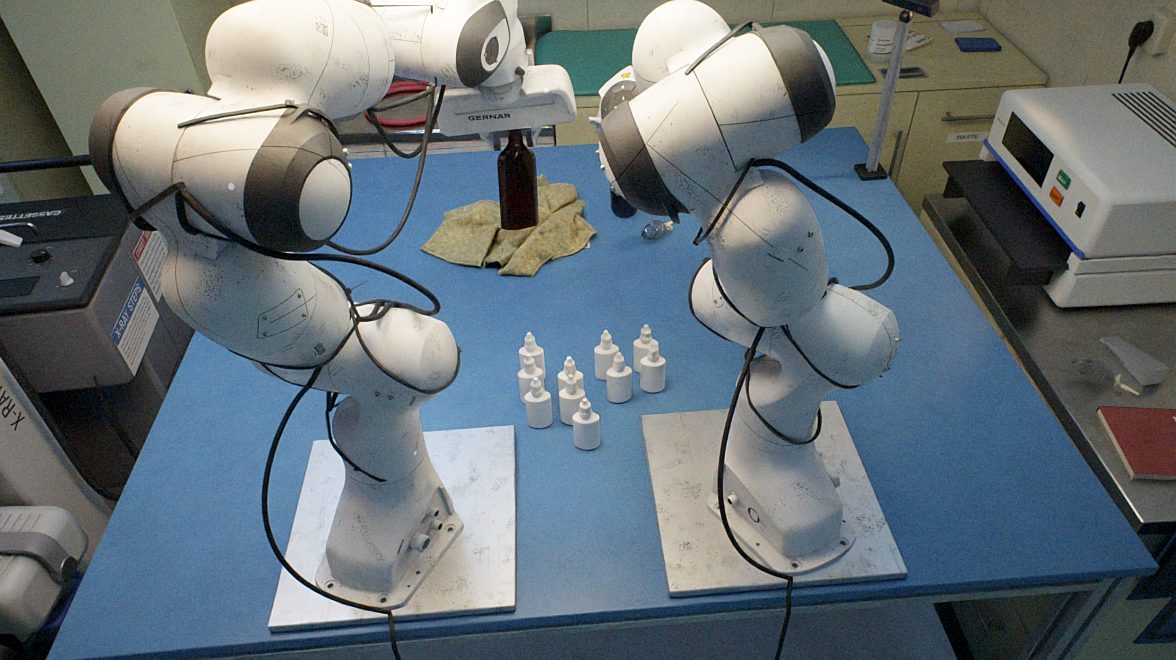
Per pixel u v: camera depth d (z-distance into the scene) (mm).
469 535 1159
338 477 1247
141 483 1271
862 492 1194
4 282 1730
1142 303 1625
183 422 1366
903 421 1316
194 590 1125
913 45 2461
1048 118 1679
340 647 1109
